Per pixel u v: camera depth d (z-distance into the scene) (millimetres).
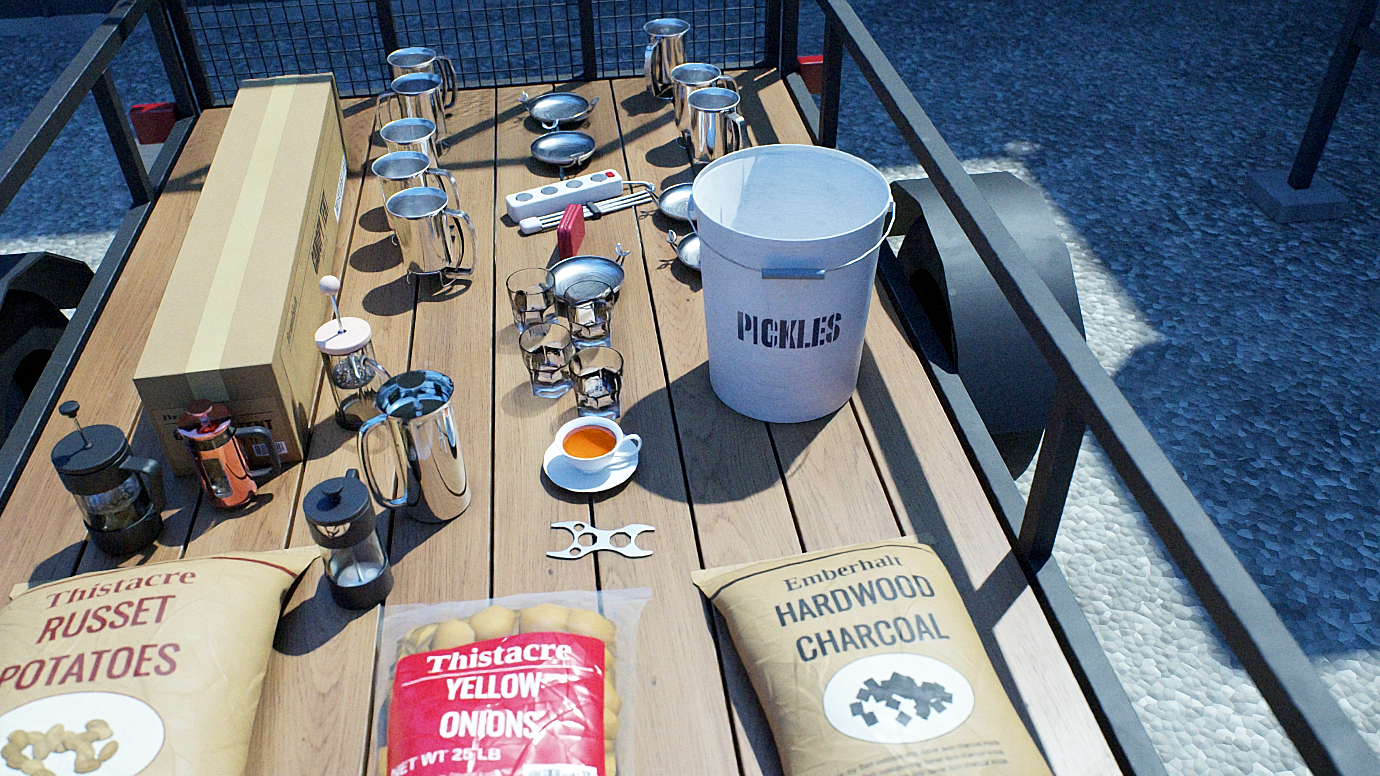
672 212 2327
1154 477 1205
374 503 1681
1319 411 2507
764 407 1790
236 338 1684
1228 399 2546
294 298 1830
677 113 2545
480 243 2271
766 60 2942
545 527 1634
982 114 3749
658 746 1342
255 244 1900
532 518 1649
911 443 1763
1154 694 1925
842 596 1391
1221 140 3563
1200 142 3555
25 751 1190
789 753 1266
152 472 1532
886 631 1338
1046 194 3311
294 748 1350
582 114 2675
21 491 1718
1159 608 2074
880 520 1631
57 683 1263
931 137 1857
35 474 1748
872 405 1839
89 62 2192
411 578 1561
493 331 2059
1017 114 3744
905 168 3458
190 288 1796
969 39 4270
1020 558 1590
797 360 1714
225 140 2219
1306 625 2036
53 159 3627
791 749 1266
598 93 2841
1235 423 2480
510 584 1549
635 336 2006
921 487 1684
